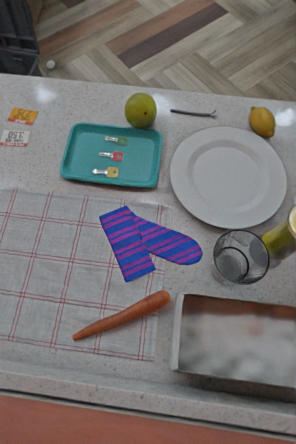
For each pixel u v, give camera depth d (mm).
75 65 1929
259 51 1968
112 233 536
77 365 463
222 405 357
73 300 499
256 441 315
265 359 429
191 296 479
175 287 507
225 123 634
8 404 321
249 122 612
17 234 543
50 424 279
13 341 475
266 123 583
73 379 381
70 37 2026
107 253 529
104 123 636
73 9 2133
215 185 570
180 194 552
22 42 1566
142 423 320
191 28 2053
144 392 364
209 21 2079
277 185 558
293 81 1869
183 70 1908
